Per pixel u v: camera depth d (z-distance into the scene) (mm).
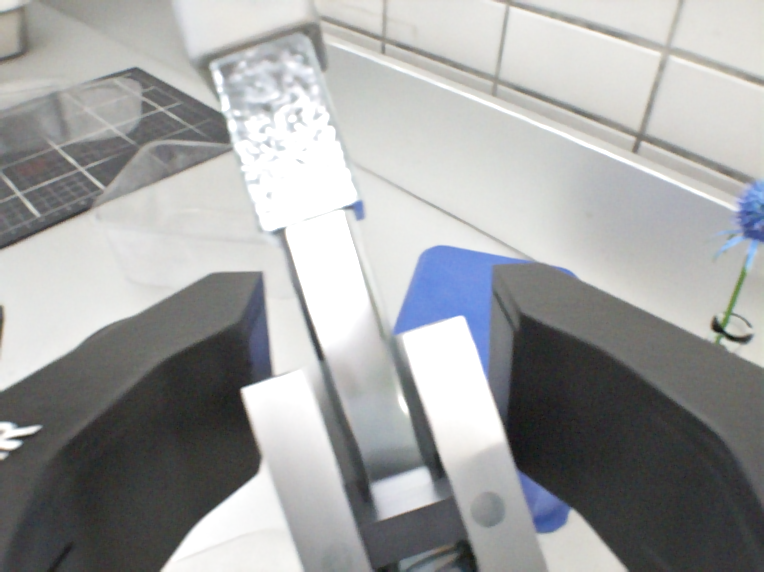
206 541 237
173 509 73
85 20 713
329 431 106
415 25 404
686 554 58
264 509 250
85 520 56
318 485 77
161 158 462
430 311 273
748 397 58
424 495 82
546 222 365
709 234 294
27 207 406
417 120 401
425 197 430
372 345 90
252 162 90
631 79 318
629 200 318
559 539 244
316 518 77
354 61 416
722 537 51
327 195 89
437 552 87
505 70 372
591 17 317
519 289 88
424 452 88
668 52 297
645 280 333
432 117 390
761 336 298
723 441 52
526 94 369
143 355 70
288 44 91
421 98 389
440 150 399
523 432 85
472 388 78
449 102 374
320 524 76
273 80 91
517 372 83
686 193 293
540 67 354
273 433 77
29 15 754
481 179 386
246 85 91
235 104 90
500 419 94
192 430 75
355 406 89
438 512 78
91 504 57
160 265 368
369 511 83
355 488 99
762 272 283
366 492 88
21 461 50
